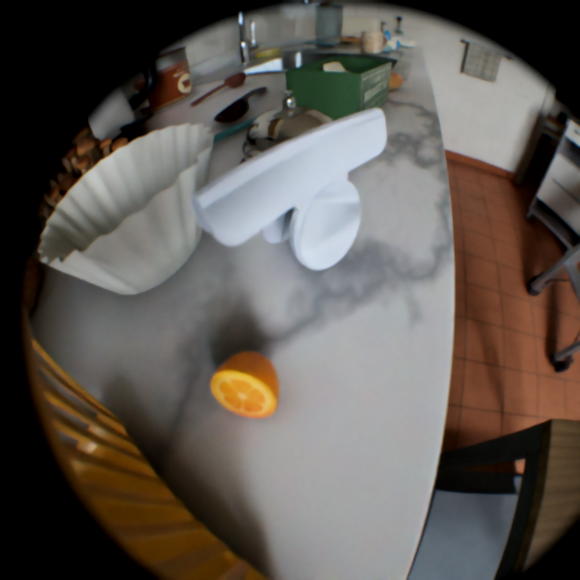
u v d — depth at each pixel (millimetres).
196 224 135
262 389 92
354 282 138
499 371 1058
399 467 97
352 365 118
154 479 72
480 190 1709
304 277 140
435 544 544
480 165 1853
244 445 100
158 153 143
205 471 93
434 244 153
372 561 77
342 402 110
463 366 1073
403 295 135
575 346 905
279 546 80
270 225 127
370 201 171
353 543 81
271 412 99
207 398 109
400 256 147
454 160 1905
